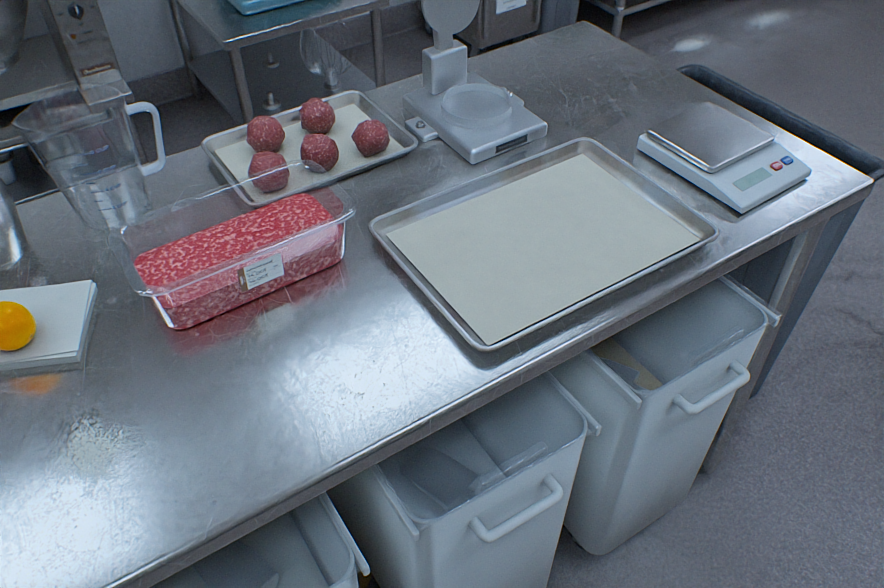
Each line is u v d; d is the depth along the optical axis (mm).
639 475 1461
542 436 1362
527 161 1297
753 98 1777
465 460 1572
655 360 1699
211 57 3161
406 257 1153
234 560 1343
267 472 887
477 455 1580
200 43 3209
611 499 1494
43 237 1199
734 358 1354
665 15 3815
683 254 1117
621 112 1444
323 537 1219
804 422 2036
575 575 1739
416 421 937
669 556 1770
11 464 899
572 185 1274
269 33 2514
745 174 1252
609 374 1271
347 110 1453
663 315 1615
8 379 992
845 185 1272
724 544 1789
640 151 1350
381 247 1172
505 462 1557
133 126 2594
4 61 2375
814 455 1962
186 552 823
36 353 1001
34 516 850
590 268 1127
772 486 1898
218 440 920
